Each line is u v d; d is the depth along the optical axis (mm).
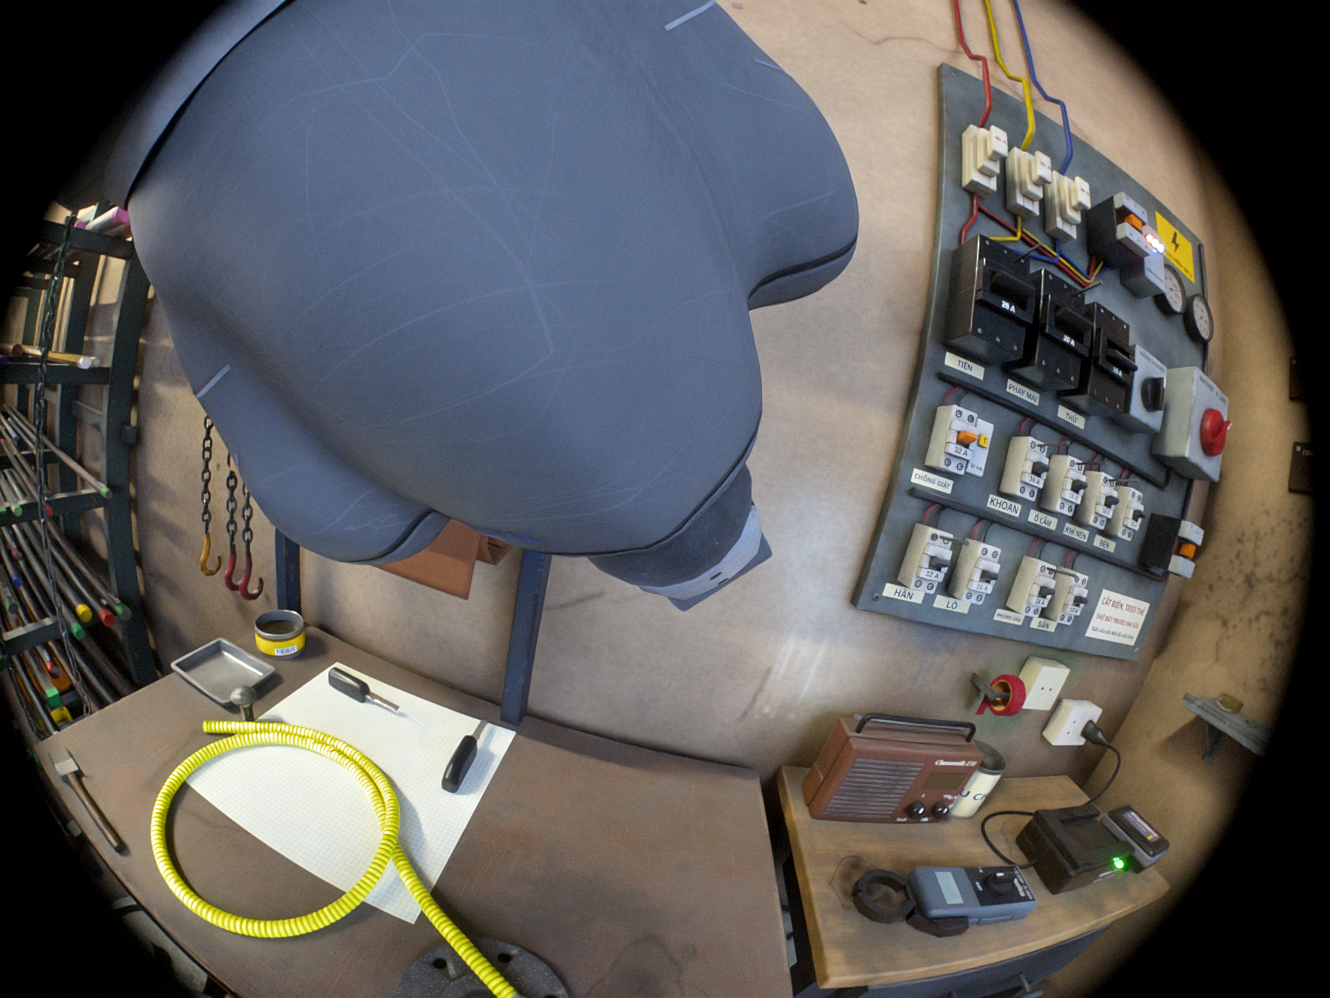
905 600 443
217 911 125
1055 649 448
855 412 436
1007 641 455
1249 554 267
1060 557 411
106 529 519
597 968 208
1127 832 257
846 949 232
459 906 233
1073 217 302
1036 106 315
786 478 456
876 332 419
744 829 384
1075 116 302
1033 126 278
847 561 463
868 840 372
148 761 199
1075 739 430
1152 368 309
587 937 235
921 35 321
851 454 444
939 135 355
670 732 520
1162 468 367
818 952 238
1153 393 304
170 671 673
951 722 396
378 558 53
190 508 568
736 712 506
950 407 378
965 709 476
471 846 296
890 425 434
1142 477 375
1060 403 383
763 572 475
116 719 209
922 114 355
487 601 515
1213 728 237
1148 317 335
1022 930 208
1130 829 256
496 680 533
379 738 383
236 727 292
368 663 501
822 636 479
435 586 316
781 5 340
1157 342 338
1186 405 299
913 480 421
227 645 391
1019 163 312
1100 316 307
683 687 507
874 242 401
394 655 548
